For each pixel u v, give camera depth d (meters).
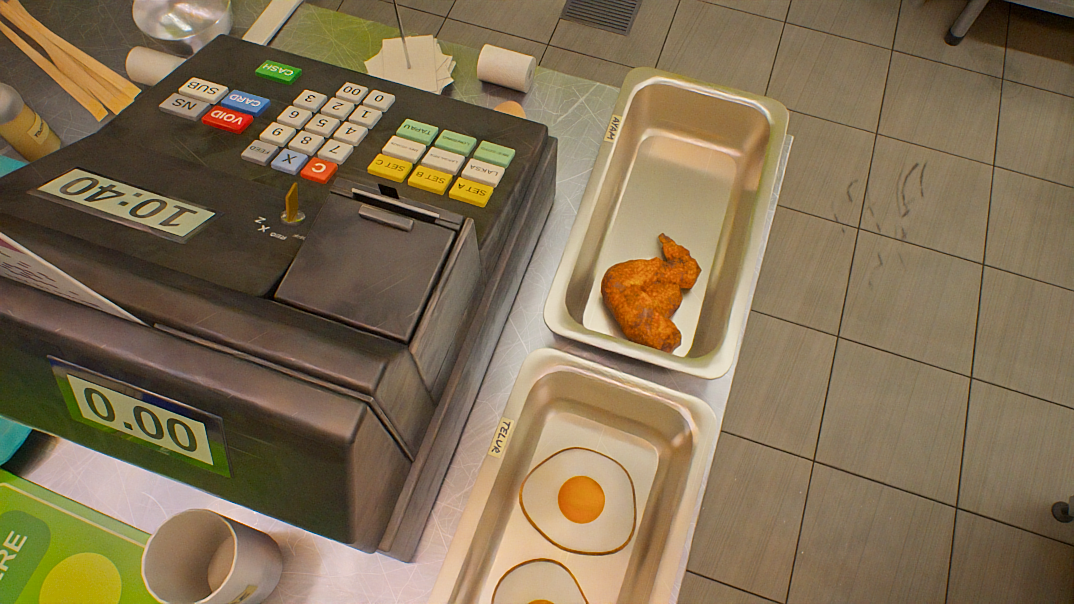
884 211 1.769
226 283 0.472
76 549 0.626
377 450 0.452
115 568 0.620
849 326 1.646
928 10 2.037
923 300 1.673
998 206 1.778
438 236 0.500
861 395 1.580
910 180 1.806
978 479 1.509
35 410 0.481
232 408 0.411
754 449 1.531
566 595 0.610
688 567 1.435
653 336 0.672
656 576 0.566
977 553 1.449
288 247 0.514
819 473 1.512
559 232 0.761
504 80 0.813
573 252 0.678
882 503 1.488
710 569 1.434
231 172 0.579
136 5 0.815
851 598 1.414
